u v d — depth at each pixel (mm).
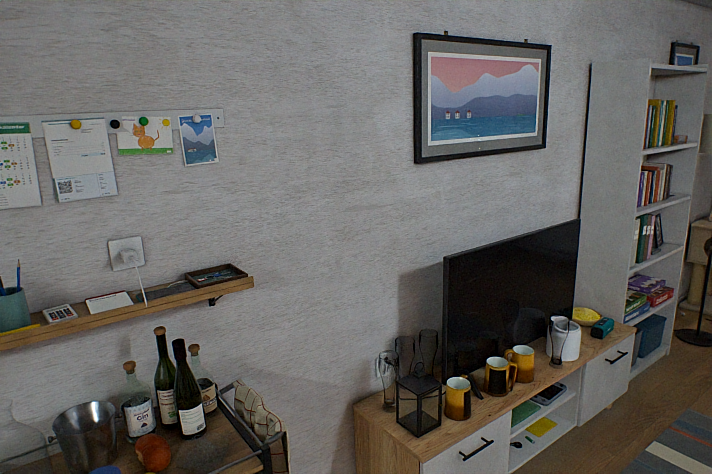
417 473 1716
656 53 3021
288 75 1562
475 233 2272
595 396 2425
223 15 1405
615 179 2575
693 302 3926
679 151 2974
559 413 2455
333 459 1999
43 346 1284
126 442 1344
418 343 2177
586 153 2681
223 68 1434
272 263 1657
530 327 2296
